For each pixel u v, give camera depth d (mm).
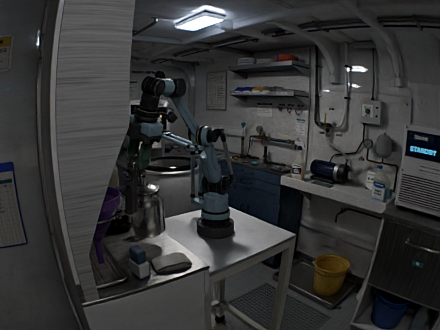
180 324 753
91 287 559
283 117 2470
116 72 516
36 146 829
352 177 1886
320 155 2218
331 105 2066
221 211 1137
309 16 1368
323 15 1323
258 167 2386
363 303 1502
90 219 539
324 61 2059
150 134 690
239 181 2567
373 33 1450
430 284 1055
